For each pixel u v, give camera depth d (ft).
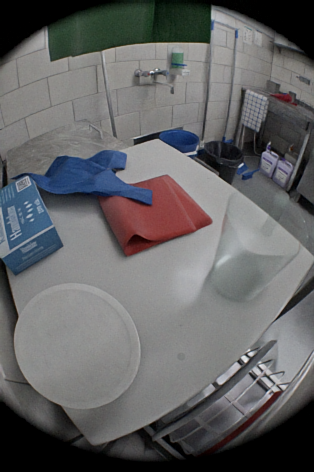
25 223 1.104
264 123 7.394
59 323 0.625
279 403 0.467
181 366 0.819
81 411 0.627
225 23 3.322
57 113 3.274
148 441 1.553
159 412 0.658
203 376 0.779
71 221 1.395
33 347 0.549
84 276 1.125
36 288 1.050
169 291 1.082
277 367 2.826
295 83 5.139
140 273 1.150
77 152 2.595
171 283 1.113
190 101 4.966
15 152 2.814
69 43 0.615
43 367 0.507
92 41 0.400
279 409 0.443
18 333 0.570
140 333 0.930
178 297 1.059
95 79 3.230
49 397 0.432
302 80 4.677
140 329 0.943
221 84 5.065
